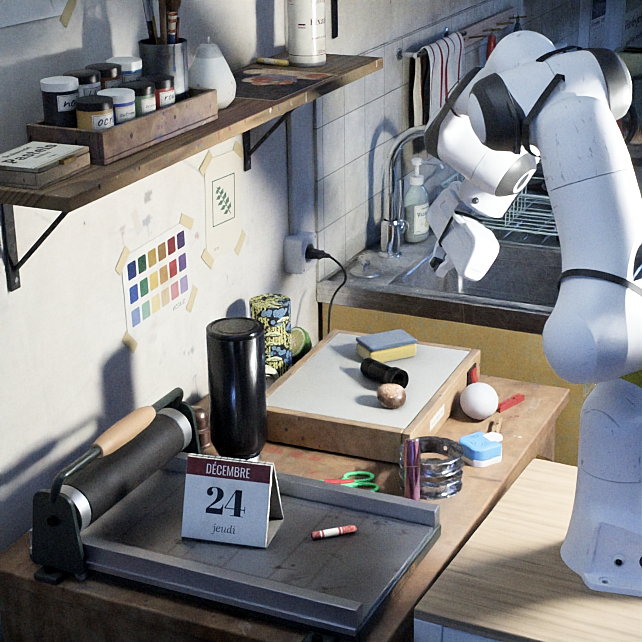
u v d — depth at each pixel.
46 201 1.704
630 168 1.749
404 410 2.278
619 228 1.710
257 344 2.123
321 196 2.836
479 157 2.197
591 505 1.812
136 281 2.240
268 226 2.651
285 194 2.700
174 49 1.998
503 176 2.190
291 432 2.285
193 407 2.292
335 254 2.942
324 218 2.865
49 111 1.851
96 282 2.136
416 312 2.808
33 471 2.053
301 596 1.767
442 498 2.118
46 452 2.077
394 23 3.084
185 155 1.928
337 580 1.847
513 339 2.734
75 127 1.865
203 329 2.471
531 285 3.091
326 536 1.948
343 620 1.748
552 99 1.784
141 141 1.895
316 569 1.874
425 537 1.950
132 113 1.885
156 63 2.000
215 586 1.823
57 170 1.747
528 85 1.794
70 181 1.756
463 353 2.503
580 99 1.734
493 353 2.763
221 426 2.160
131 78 1.974
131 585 1.890
